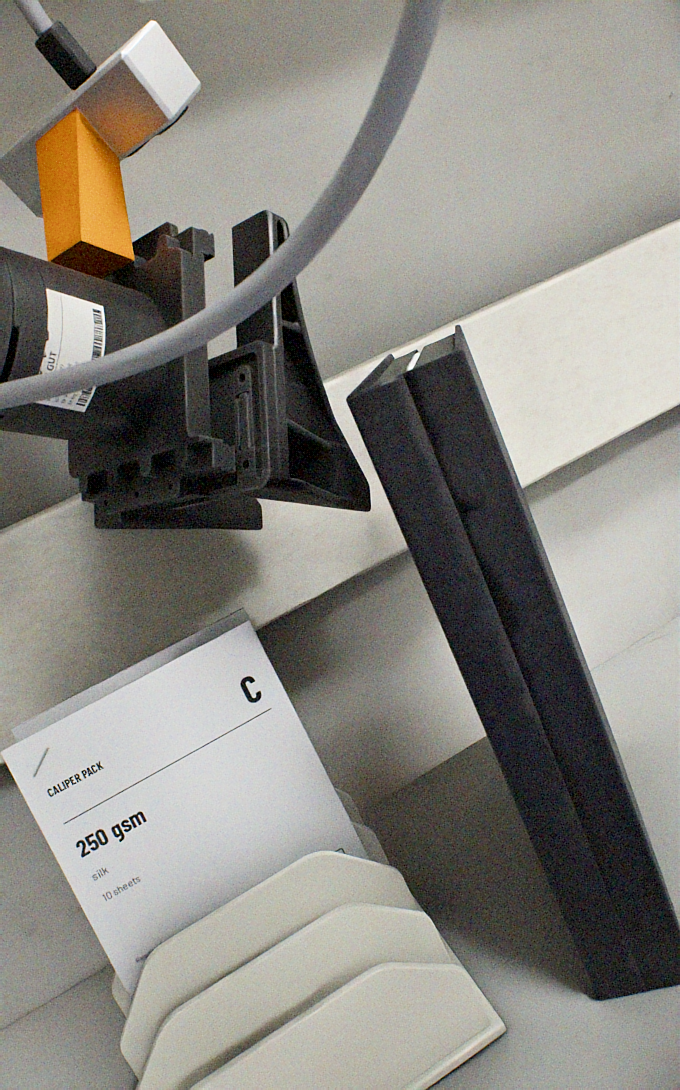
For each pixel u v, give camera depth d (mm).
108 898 291
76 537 368
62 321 234
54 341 232
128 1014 276
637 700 416
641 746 379
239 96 417
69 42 258
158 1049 254
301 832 309
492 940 306
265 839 305
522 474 438
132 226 407
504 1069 254
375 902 300
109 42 395
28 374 230
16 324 223
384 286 453
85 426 257
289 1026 242
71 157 266
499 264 474
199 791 301
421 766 494
